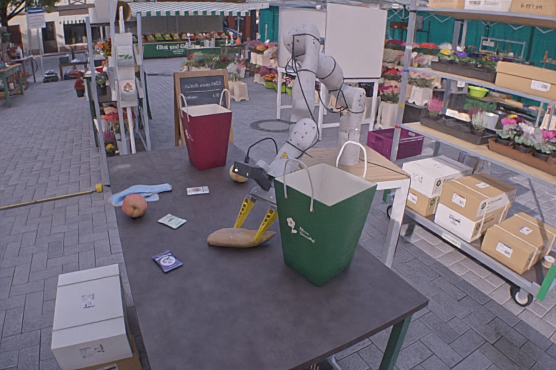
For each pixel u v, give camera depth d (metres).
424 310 1.821
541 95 1.501
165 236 1.015
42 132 4.711
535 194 3.251
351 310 0.767
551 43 6.136
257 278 0.863
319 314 0.755
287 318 0.742
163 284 0.824
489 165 2.565
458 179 2.241
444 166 2.453
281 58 5.103
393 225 1.516
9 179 3.186
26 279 1.886
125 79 2.524
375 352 1.567
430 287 1.994
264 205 1.213
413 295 0.811
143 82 2.904
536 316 1.722
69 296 1.409
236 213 1.156
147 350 0.641
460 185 2.150
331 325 0.725
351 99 1.369
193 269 0.883
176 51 16.182
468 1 1.792
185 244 0.983
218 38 16.913
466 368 1.451
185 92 3.389
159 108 6.057
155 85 8.440
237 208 1.187
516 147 1.819
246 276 0.868
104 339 1.229
